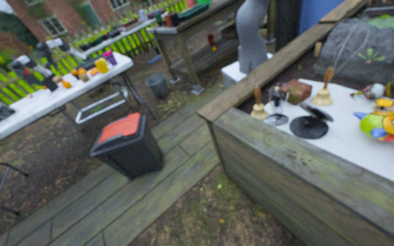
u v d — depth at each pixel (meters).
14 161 2.422
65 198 1.578
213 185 1.213
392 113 0.496
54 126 2.873
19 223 1.533
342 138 0.595
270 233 0.911
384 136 0.497
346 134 0.601
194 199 1.181
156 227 1.126
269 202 0.879
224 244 0.940
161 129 1.881
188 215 1.118
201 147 1.508
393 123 0.479
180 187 1.285
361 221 0.438
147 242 1.072
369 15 1.148
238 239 0.936
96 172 1.704
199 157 1.435
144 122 1.279
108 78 1.511
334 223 0.538
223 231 0.986
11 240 1.423
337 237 0.572
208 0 2.010
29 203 1.684
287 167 0.515
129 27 3.097
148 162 1.381
